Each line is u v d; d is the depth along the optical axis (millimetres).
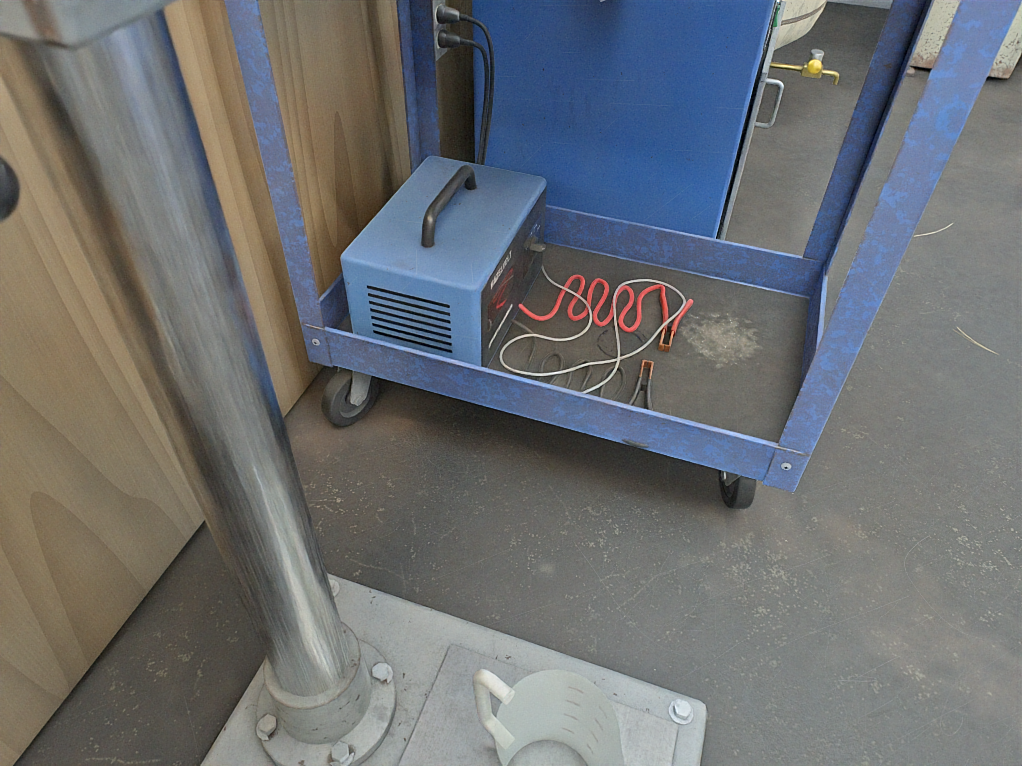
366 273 1002
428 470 1142
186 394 445
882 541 1068
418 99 1246
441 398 1250
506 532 1066
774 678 924
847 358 804
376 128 1252
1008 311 1441
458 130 1600
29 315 704
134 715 880
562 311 1207
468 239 1035
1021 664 944
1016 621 985
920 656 948
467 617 973
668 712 843
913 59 2211
